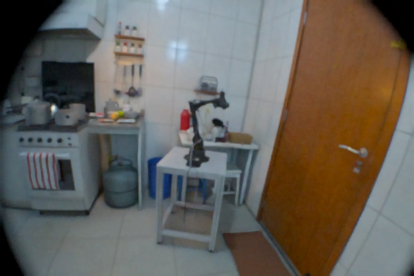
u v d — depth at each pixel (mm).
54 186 1445
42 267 1143
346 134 1076
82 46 1688
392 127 810
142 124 1887
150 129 2176
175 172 1337
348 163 1062
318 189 1277
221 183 1351
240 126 2456
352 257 997
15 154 1411
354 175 1022
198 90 2047
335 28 1107
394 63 781
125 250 1456
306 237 1364
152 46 1868
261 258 1567
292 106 1550
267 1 1879
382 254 834
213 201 2147
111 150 2065
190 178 2381
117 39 1756
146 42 1839
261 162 2007
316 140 1303
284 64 1645
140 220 1817
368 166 943
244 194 2381
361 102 978
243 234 1813
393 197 810
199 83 2088
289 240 1546
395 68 780
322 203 1239
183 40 1923
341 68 1092
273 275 1413
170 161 1412
